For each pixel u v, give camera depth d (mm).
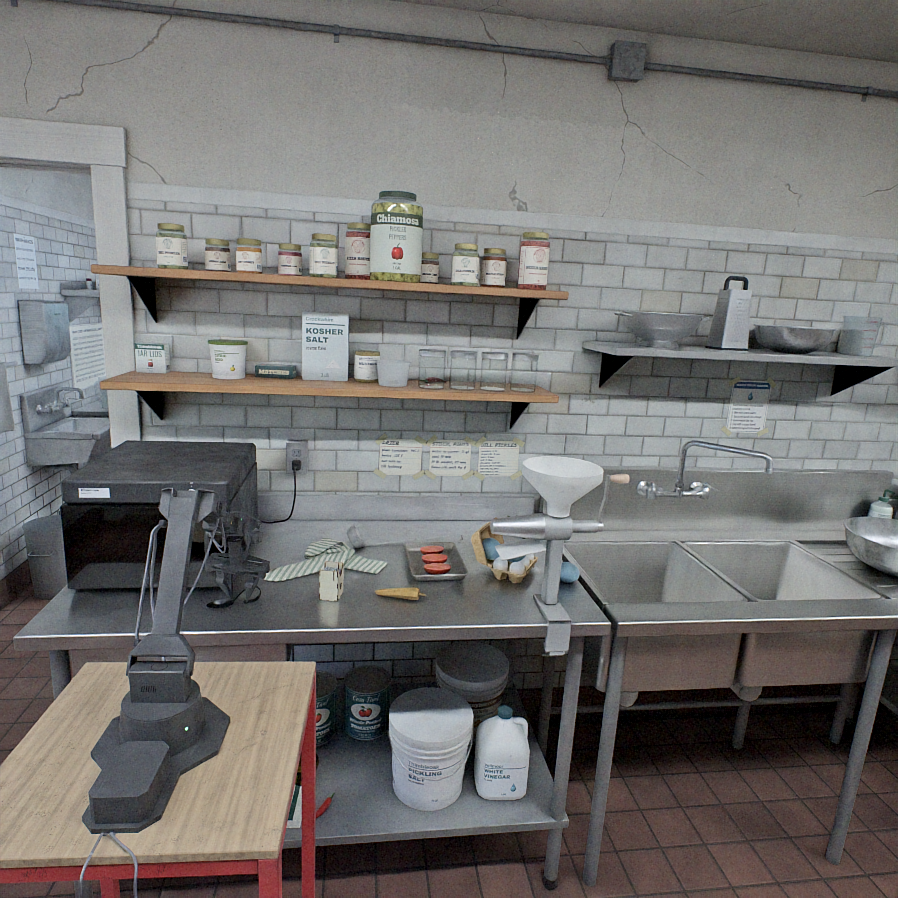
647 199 2122
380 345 2115
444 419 2207
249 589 1530
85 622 1441
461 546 2008
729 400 2341
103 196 1878
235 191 1939
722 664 1773
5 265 3177
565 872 1882
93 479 1525
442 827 1717
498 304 2137
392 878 1832
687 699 2643
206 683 1229
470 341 2154
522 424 2252
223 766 1017
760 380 2339
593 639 1778
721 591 1863
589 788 2217
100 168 1859
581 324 2194
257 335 2053
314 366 2002
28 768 991
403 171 1995
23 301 3290
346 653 2372
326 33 1874
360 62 1905
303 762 1347
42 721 1099
